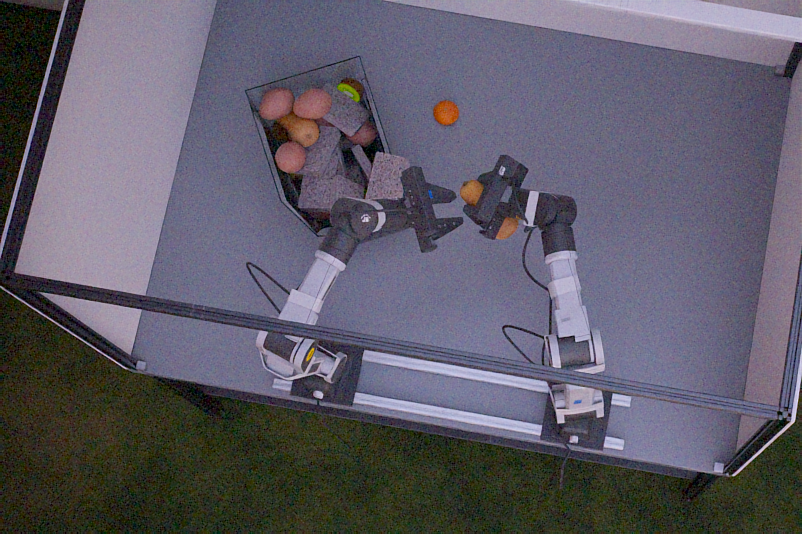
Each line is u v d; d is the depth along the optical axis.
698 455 3.092
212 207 3.194
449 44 3.279
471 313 3.151
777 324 2.739
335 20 3.288
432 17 3.292
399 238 3.184
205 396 3.622
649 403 3.114
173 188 3.202
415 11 3.294
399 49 3.275
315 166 3.066
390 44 3.277
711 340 3.144
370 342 2.356
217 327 3.139
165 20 2.973
